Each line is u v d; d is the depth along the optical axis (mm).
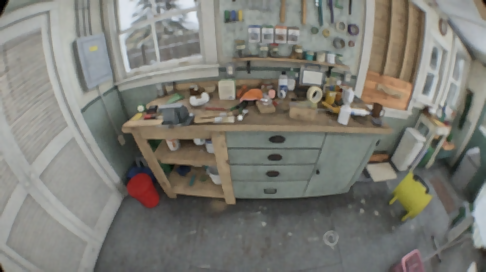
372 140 872
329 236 1046
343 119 769
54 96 512
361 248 881
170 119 729
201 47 1134
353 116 864
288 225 1185
